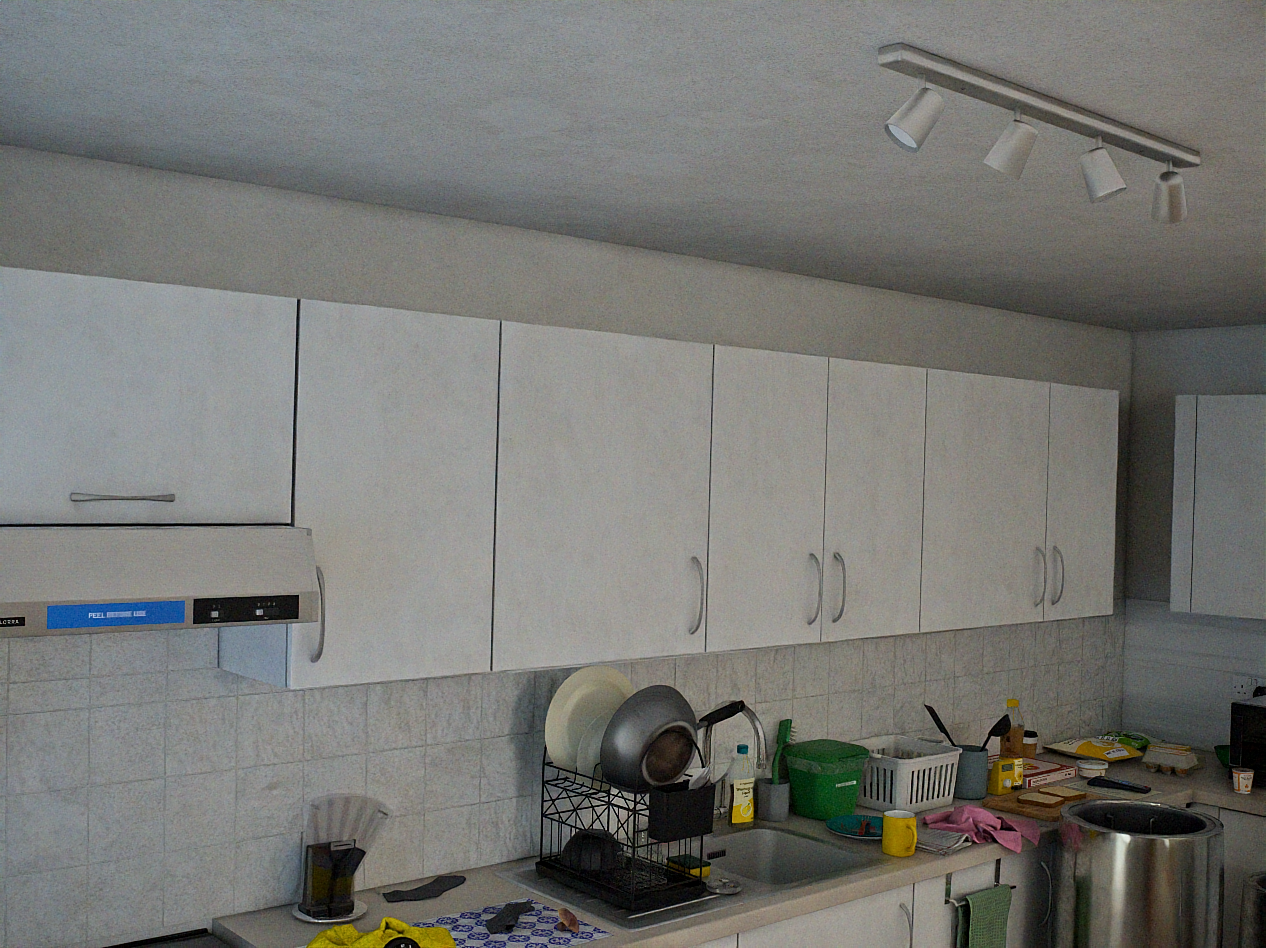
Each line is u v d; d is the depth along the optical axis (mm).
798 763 3702
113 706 2603
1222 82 1869
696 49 1809
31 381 2194
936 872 3320
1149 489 4956
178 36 1801
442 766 3092
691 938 2788
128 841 2625
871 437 3561
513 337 2815
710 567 3193
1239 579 4370
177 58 1902
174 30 1776
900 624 3656
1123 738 4762
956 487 3804
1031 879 3627
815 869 3453
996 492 3929
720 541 3212
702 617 3180
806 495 3403
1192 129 2126
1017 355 4537
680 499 3127
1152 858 3307
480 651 2778
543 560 2877
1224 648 4720
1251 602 4338
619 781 2967
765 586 3314
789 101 2050
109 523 2283
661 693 2992
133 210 2615
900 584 3652
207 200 2712
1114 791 4105
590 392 2950
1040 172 2467
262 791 2807
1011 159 1934
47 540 2106
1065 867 3468
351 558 2582
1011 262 3504
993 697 4476
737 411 3240
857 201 2787
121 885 2617
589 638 2962
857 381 3520
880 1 1601
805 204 2835
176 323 2350
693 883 3054
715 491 3198
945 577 3780
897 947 3260
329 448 2547
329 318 2541
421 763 3056
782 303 3795
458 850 3125
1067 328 4732
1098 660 4896
